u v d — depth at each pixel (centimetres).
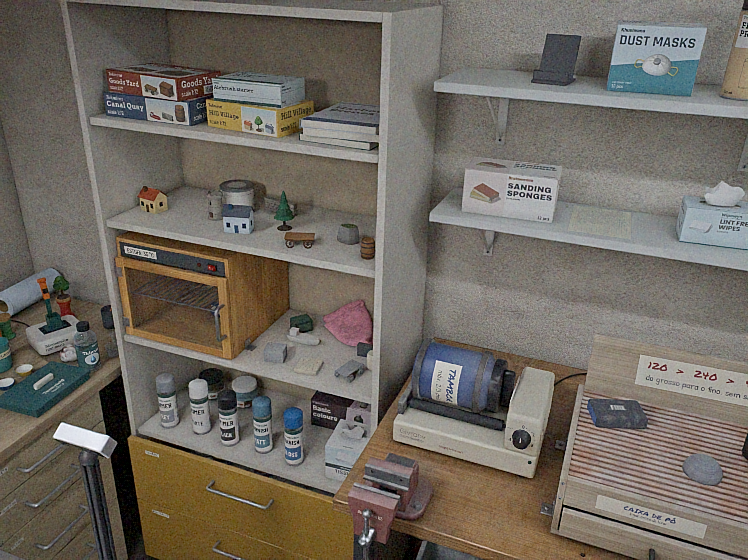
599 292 164.0
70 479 177.7
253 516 189.0
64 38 193.5
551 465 137.3
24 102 208.7
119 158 170.1
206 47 176.4
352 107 153.9
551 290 168.4
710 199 134.7
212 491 185.4
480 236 169.8
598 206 155.9
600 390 139.2
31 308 221.0
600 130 149.2
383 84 127.4
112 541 110.0
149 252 170.9
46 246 230.7
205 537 201.0
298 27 164.8
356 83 164.9
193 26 175.4
